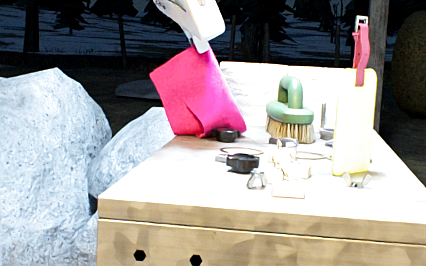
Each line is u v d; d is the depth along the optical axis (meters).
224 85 1.016
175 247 0.622
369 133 0.818
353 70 0.781
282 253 0.611
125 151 2.453
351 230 0.602
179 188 0.675
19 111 2.638
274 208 0.615
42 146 2.583
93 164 2.644
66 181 2.602
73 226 2.561
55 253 2.493
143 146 2.397
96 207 2.670
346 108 0.781
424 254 0.597
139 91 9.652
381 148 1.014
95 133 2.845
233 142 0.994
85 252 2.364
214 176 0.742
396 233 0.597
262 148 0.953
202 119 0.990
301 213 0.605
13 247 2.339
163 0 1.017
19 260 2.357
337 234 0.603
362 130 0.808
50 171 2.558
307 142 1.019
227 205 0.617
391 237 0.598
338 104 0.771
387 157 0.934
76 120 2.770
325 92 1.155
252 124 1.195
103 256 0.630
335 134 0.775
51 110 2.705
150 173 0.740
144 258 0.626
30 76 2.821
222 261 0.618
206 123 0.990
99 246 0.630
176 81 1.038
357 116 0.797
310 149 0.965
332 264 0.607
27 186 2.453
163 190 0.662
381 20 5.462
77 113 2.791
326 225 0.604
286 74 1.218
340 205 0.640
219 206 0.613
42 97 2.719
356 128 0.799
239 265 0.617
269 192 0.679
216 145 0.957
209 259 0.619
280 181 0.669
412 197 0.690
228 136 0.984
